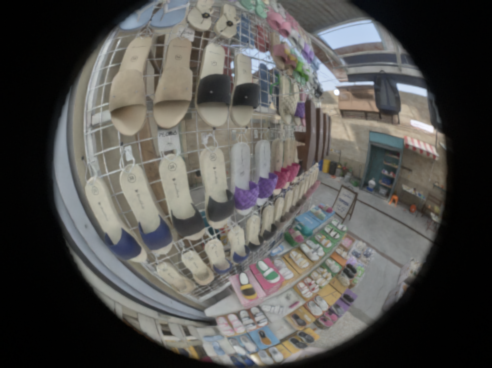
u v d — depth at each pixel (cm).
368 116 288.6
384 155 243.2
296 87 52.4
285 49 33.2
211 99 21.8
